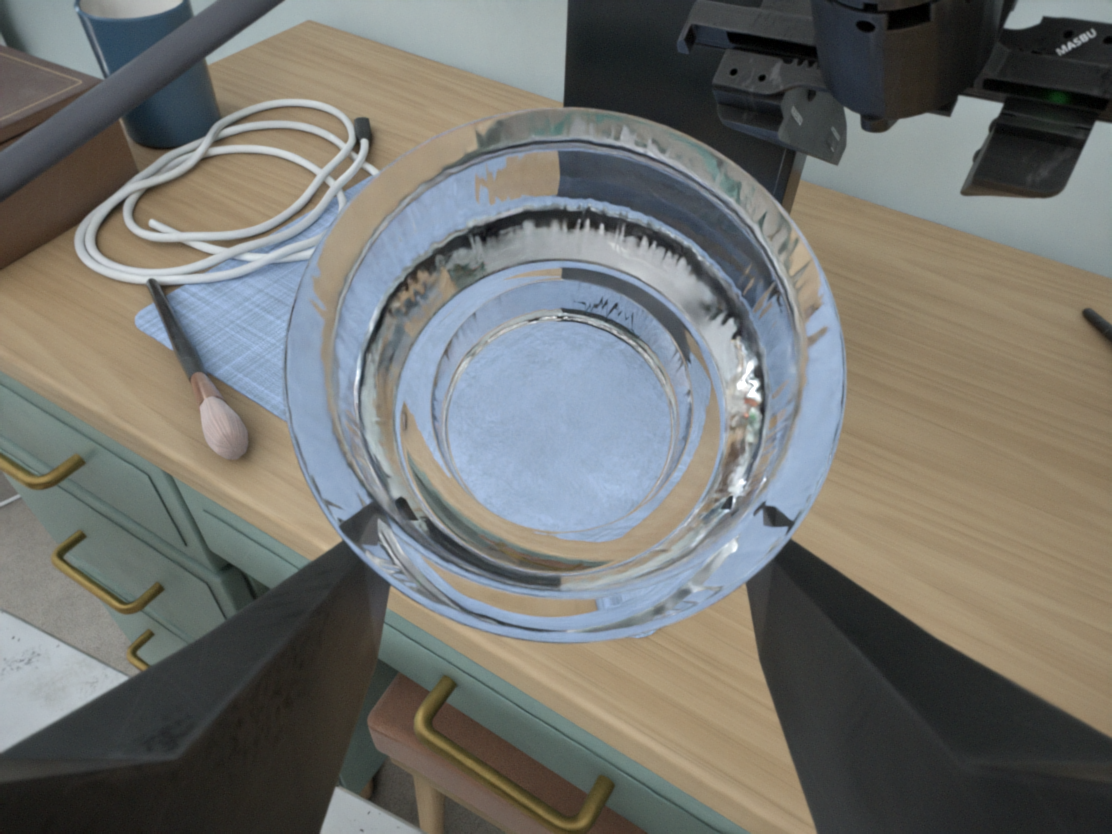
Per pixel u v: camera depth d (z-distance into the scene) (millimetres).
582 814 382
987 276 568
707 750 337
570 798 619
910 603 388
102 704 78
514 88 736
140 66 174
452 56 775
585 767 401
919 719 76
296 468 430
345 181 600
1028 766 66
